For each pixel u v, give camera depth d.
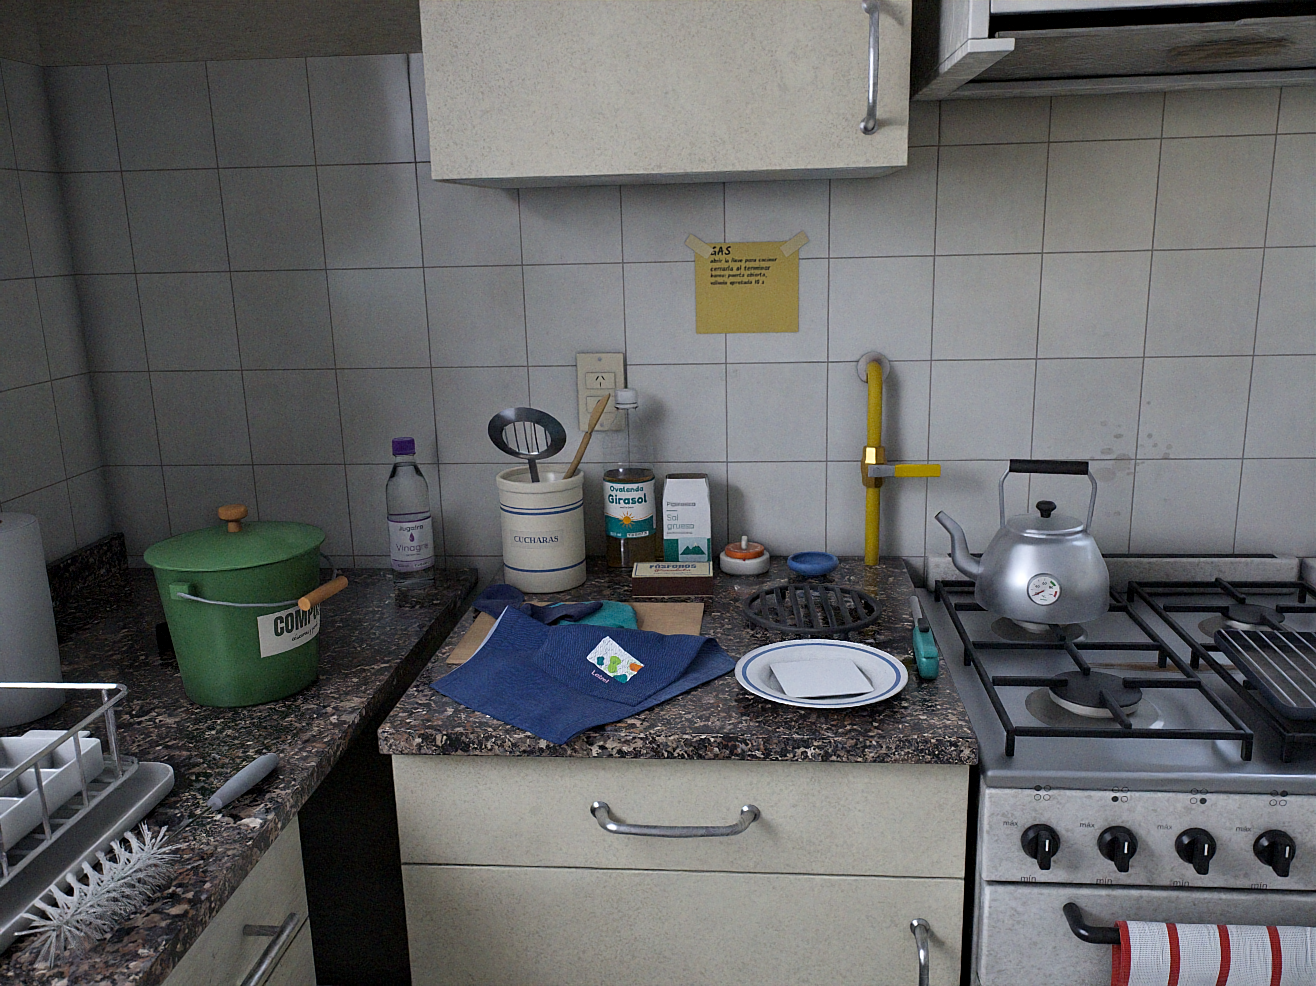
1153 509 1.644
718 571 1.645
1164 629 1.476
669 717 1.161
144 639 1.484
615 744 1.132
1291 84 1.462
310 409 1.721
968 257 1.582
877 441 1.611
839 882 1.179
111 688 1.052
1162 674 1.332
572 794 1.181
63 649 1.456
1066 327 1.593
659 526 1.717
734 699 1.201
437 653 1.354
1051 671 1.349
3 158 1.545
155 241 1.679
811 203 1.583
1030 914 1.144
